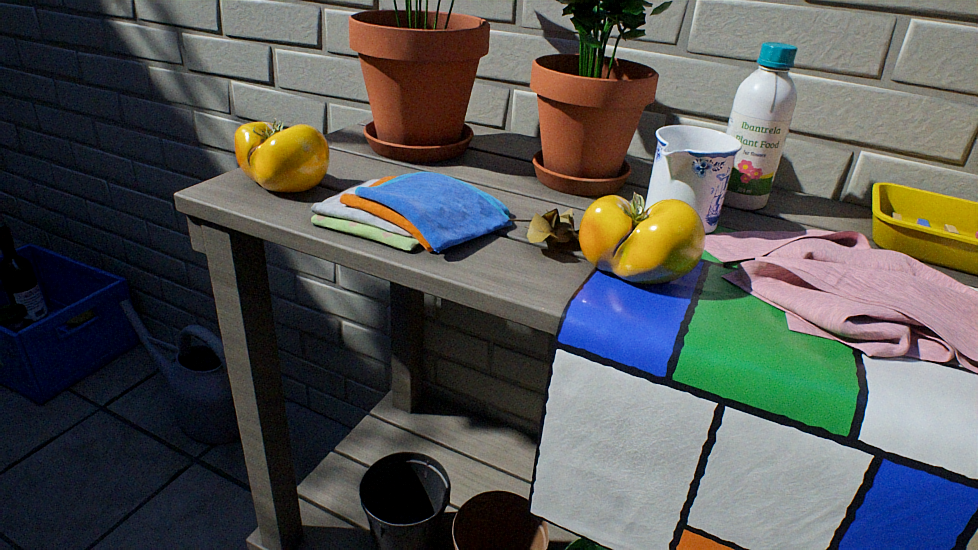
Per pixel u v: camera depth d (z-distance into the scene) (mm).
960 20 615
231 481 1229
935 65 638
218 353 1210
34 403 1373
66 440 1287
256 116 1106
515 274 525
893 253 554
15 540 1073
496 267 533
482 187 692
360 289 1173
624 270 505
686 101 768
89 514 1134
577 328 466
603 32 653
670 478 470
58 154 1453
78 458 1247
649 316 470
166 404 1405
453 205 580
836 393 405
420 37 657
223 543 1104
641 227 492
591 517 527
